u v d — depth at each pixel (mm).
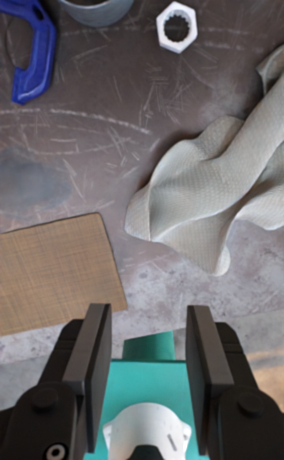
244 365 86
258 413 65
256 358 1614
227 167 423
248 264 507
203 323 97
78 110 440
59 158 460
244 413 66
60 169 465
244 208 426
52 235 493
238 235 492
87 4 399
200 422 80
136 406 692
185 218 432
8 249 501
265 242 495
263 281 516
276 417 65
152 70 423
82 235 492
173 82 427
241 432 62
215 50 415
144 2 400
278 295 523
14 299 528
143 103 436
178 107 437
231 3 399
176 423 692
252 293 523
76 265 508
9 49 418
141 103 436
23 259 506
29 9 387
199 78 426
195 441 729
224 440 60
